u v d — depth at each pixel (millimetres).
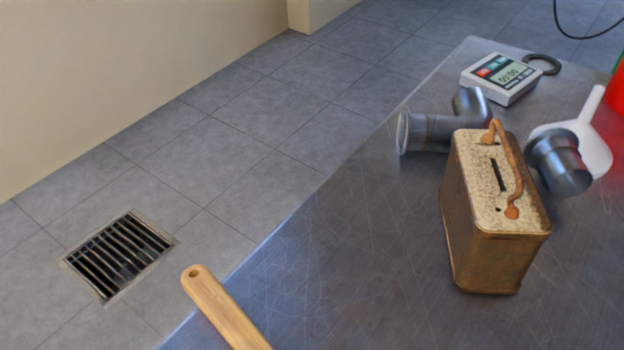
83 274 1556
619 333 319
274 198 1629
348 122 1944
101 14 1659
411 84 2145
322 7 2520
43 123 1648
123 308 1323
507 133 360
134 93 1919
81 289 1373
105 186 1695
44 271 1424
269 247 381
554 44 2387
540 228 290
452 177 364
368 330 325
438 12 2700
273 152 1813
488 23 2580
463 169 332
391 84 2149
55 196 1663
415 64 2276
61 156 1761
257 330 301
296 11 2484
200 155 1811
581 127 428
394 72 2226
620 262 362
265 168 1746
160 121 1982
